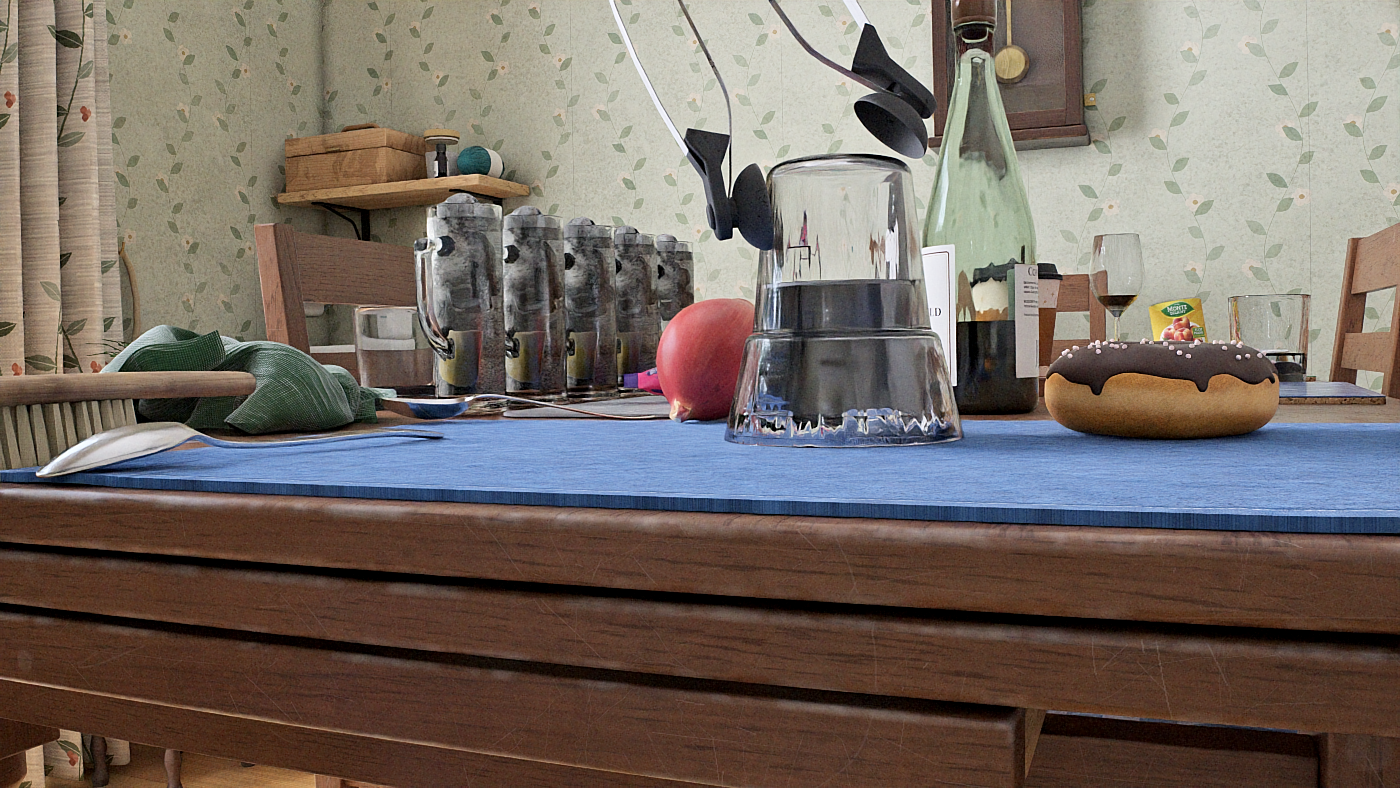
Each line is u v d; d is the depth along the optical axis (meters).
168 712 0.511
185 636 0.395
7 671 0.432
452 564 0.347
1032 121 2.138
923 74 2.325
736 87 2.479
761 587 0.310
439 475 0.408
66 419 0.515
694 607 0.321
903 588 0.295
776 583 0.308
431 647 0.355
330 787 1.079
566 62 2.634
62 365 1.999
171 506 0.392
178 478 0.414
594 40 2.604
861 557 0.299
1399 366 1.138
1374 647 0.258
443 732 0.354
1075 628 0.284
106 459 0.433
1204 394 0.460
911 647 0.297
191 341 0.714
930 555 0.292
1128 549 0.274
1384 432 0.501
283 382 0.715
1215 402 0.461
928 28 2.317
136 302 2.323
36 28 1.982
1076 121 2.108
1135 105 2.174
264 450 0.528
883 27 2.352
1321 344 2.069
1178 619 0.271
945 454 0.447
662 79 2.545
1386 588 0.252
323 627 0.370
